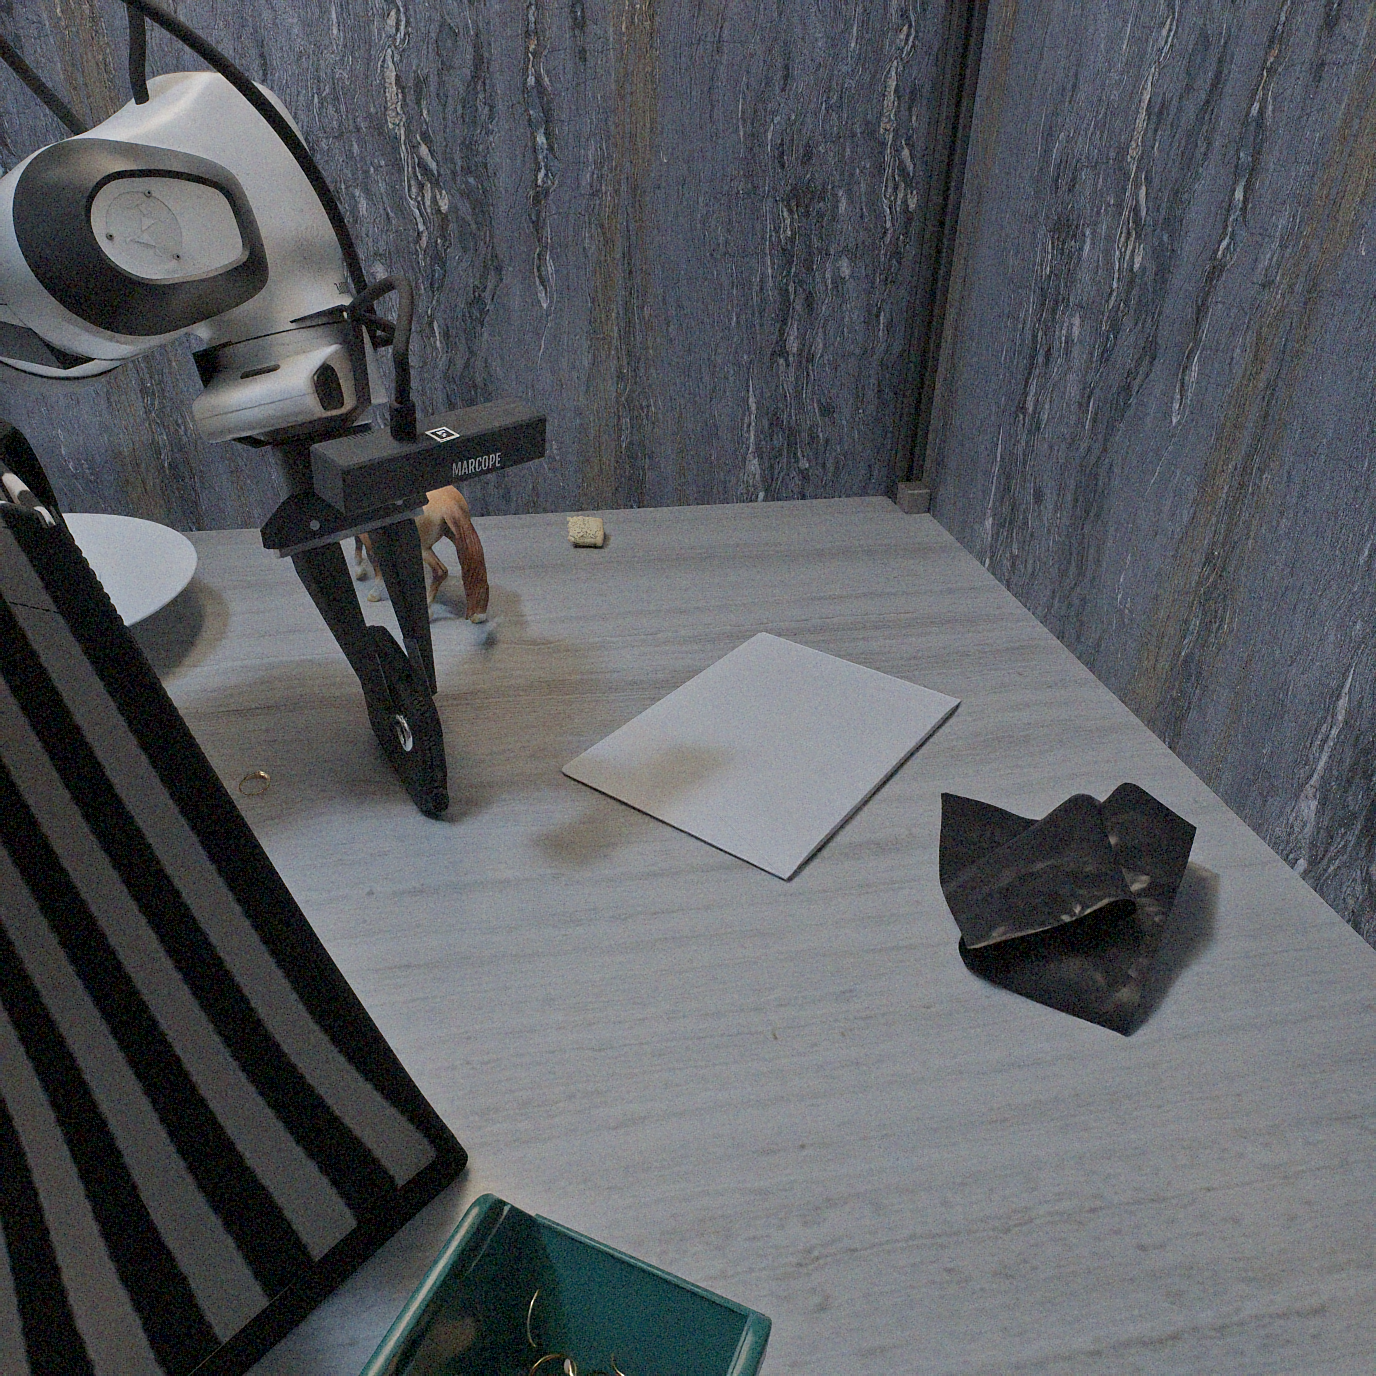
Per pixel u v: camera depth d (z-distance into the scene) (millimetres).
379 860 639
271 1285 410
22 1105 356
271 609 922
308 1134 419
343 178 930
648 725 764
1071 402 850
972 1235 442
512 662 850
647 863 641
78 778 321
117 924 357
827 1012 544
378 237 960
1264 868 649
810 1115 491
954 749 755
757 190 1000
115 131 502
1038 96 862
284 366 552
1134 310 759
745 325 1064
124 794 322
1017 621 930
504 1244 372
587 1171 464
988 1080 509
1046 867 575
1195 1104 500
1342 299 575
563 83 925
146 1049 383
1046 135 855
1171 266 714
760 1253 434
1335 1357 403
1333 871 615
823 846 659
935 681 837
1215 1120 493
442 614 920
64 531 246
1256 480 651
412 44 889
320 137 911
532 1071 509
